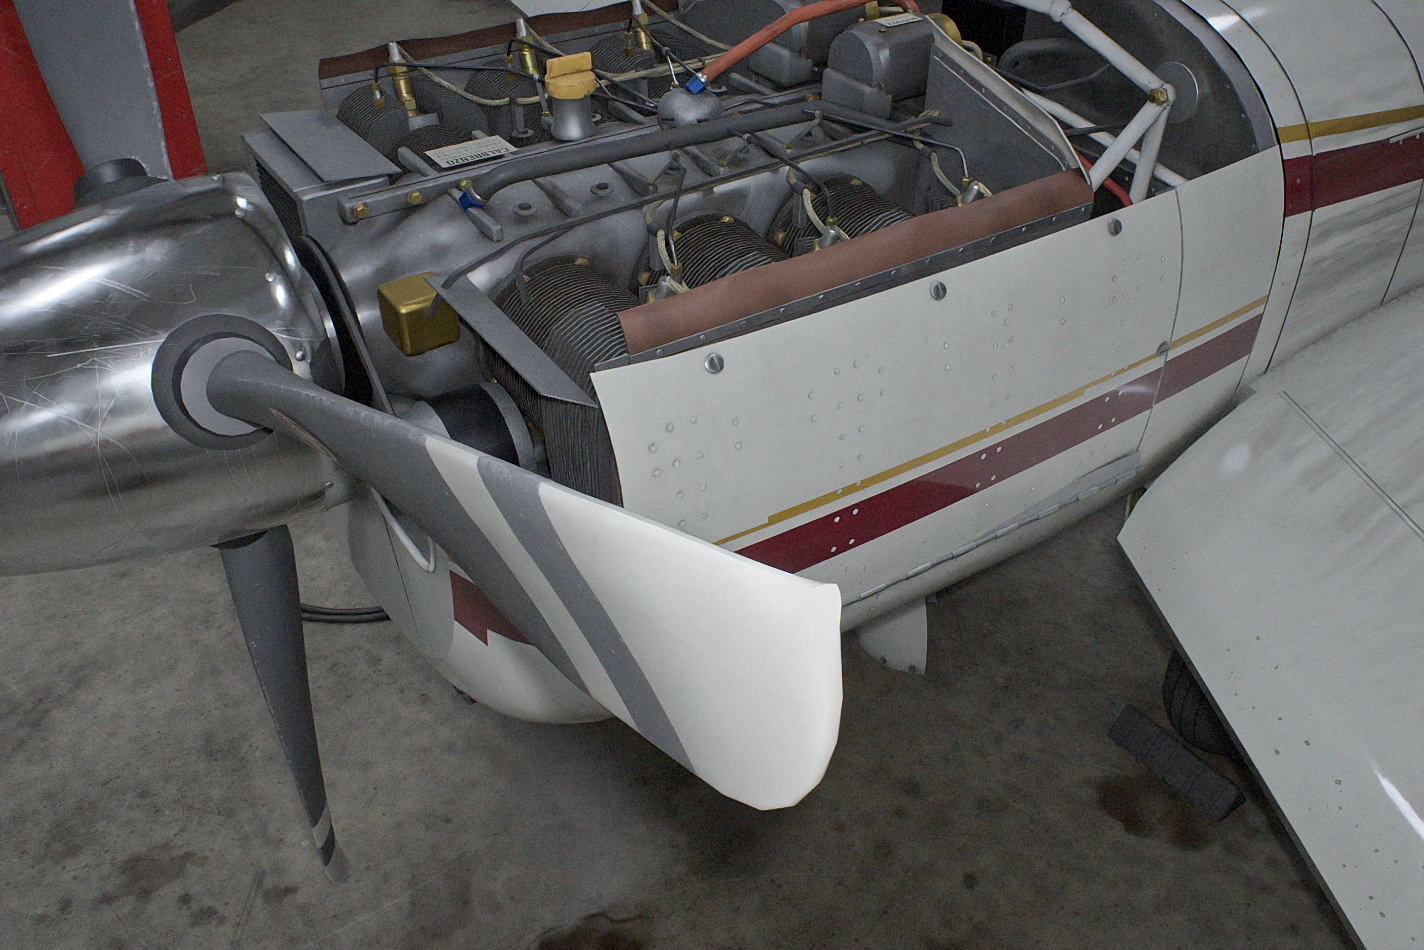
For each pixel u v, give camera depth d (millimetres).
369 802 2244
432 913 2060
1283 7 1384
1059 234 1132
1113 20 1430
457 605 1041
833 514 1091
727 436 981
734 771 419
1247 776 2301
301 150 1347
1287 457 1383
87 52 1199
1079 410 1240
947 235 1109
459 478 483
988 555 1331
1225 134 1357
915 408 1083
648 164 1279
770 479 1022
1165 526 1388
